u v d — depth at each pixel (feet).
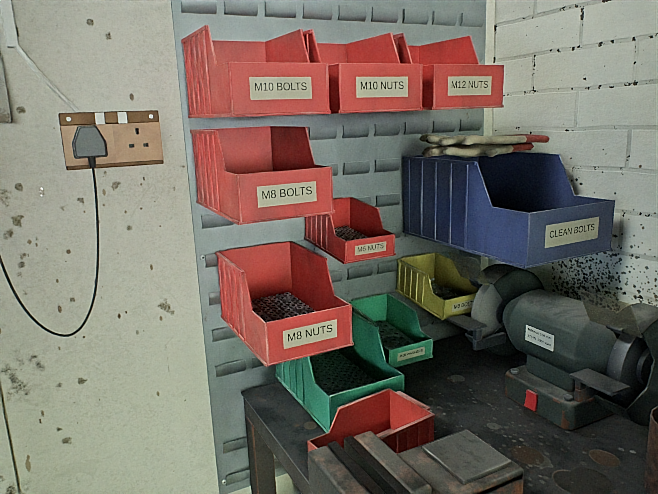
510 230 2.952
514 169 3.746
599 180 3.372
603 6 3.192
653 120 3.022
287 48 2.898
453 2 3.744
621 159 3.223
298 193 2.590
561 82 3.520
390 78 2.701
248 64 2.370
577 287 3.625
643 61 3.027
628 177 3.199
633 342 2.566
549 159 3.472
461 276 3.789
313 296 3.250
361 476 1.937
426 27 3.683
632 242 3.233
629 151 3.172
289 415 3.212
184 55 2.944
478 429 2.984
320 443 2.751
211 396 3.462
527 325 3.096
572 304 3.001
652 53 2.977
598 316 2.844
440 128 3.857
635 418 2.599
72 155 2.727
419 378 3.600
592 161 3.397
